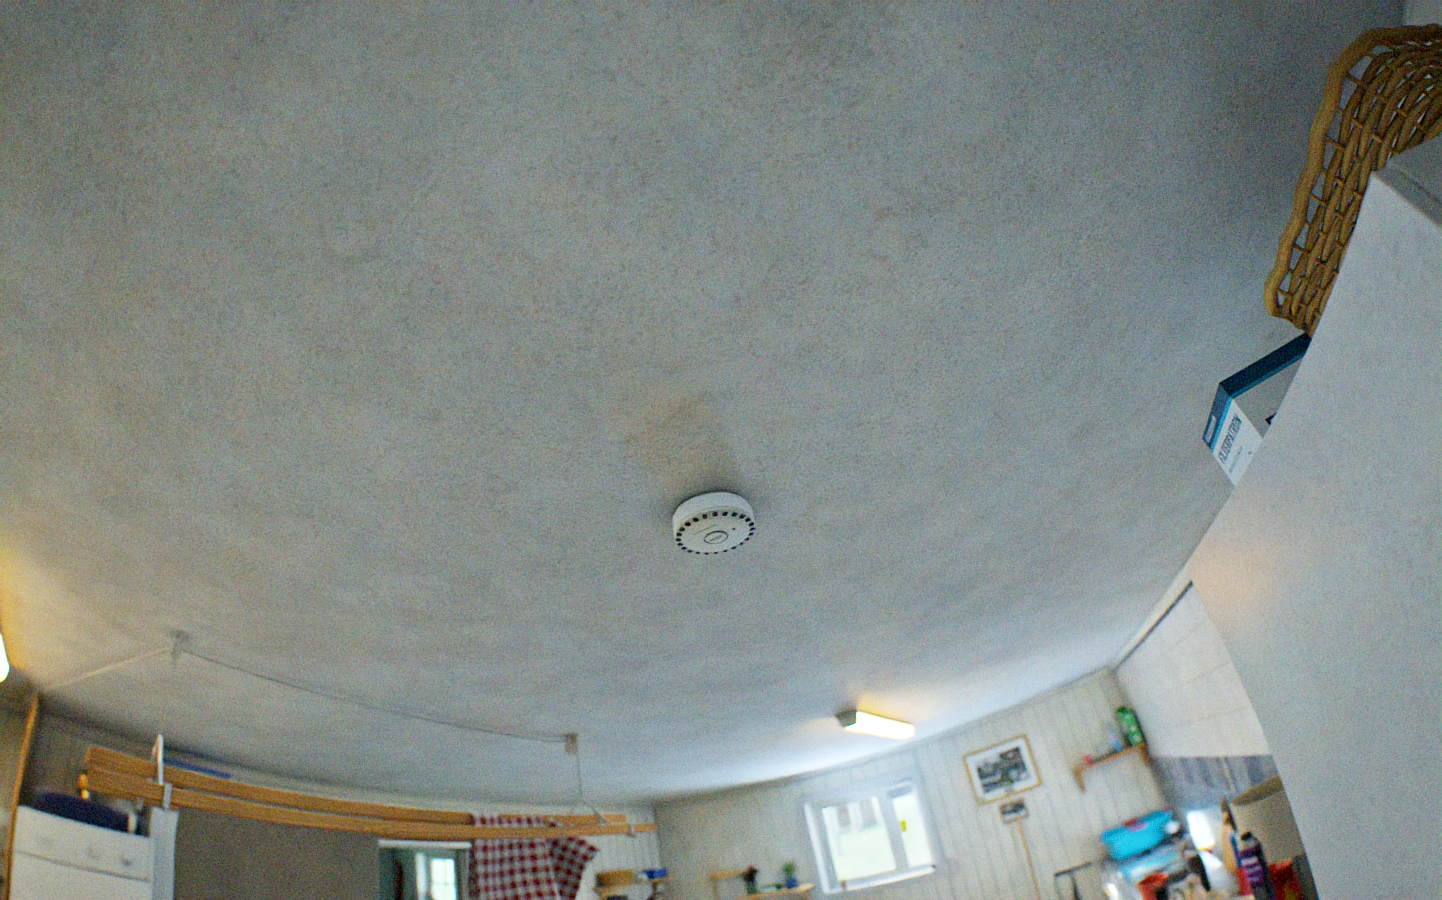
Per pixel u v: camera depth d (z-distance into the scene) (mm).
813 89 339
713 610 1042
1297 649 343
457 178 343
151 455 453
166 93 210
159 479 485
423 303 419
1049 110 361
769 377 573
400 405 502
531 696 1332
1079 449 816
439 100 293
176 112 223
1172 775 2650
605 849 4192
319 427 497
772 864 4225
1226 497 1213
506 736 1687
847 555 953
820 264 469
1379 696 226
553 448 600
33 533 477
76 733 1341
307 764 1958
